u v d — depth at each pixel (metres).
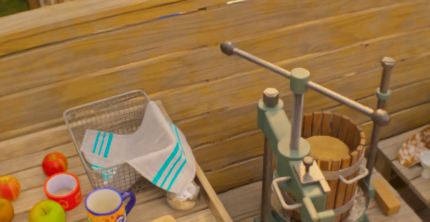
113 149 1.675
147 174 1.456
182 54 1.798
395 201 2.011
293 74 1.298
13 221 1.464
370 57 2.128
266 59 1.938
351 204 1.820
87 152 1.641
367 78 2.183
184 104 1.908
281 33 1.902
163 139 1.547
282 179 1.397
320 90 1.277
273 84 2.012
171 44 1.760
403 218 2.007
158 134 1.573
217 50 1.840
